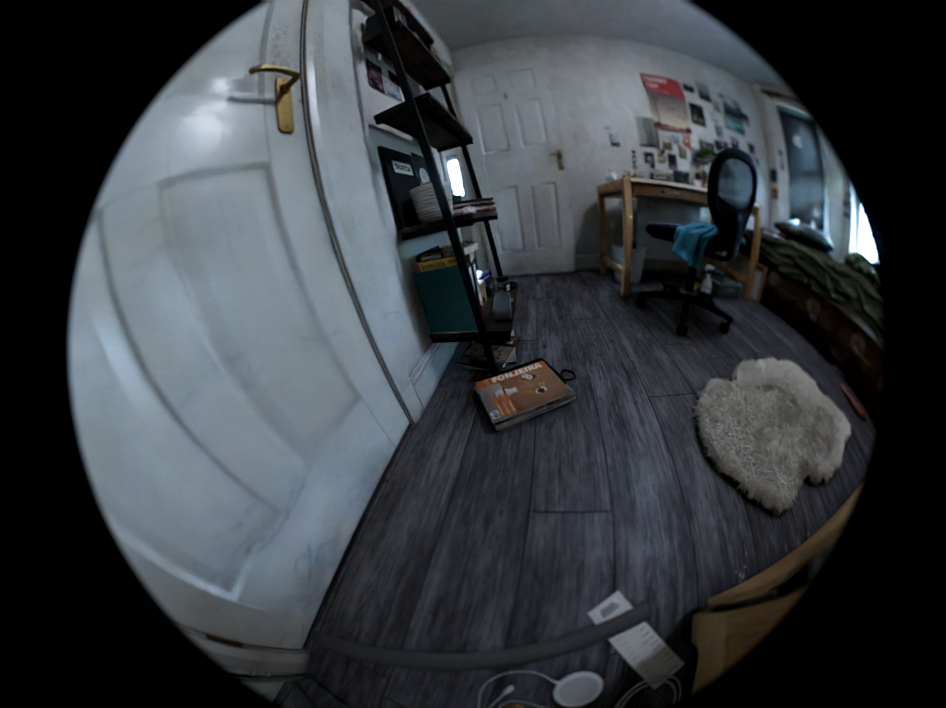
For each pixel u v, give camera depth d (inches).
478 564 13.81
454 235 23.48
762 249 29.62
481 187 63.79
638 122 40.43
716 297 43.09
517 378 30.37
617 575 10.30
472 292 26.94
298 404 13.74
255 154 7.49
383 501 19.79
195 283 6.37
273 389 11.83
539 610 9.64
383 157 20.50
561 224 65.17
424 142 17.89
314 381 15.41
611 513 15.01
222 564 4.17
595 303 50.25
